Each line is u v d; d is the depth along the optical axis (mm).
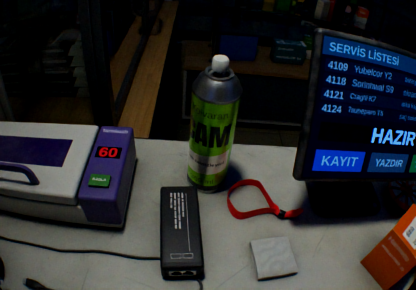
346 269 357
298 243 387
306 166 334
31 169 351
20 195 333
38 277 311
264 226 404
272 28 3472
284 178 471
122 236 375
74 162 368
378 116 316
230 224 403
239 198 437
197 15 3574
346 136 323
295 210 408
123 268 342
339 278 347
